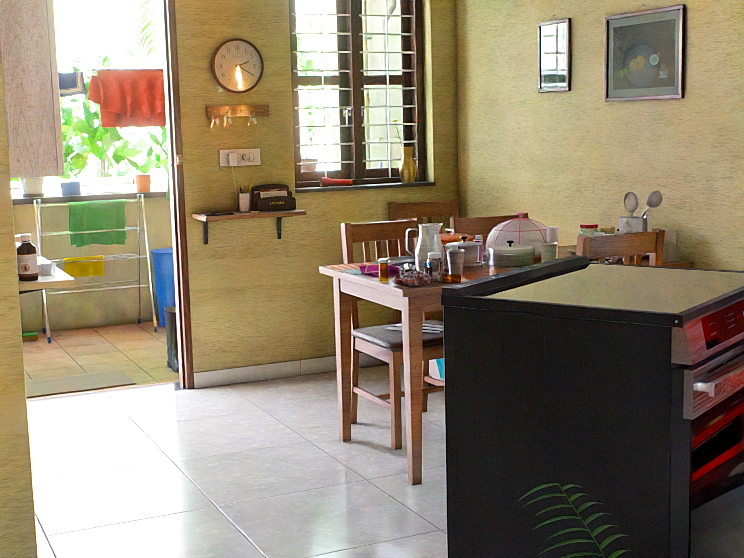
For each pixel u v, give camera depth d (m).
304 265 5.953
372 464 4.413
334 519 3.811
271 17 5.709
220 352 5.806
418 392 4.102
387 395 4.807
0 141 2.707
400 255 5.028
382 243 6.139
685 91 4.519
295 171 5.968
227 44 5.594
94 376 6.086
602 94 5.020
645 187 4.800
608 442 2.626
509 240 4.602
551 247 4.407
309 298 5.989
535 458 2.753
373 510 3.890
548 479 2.738
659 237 4.285
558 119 5.350
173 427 5.030
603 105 5.020
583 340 2.631
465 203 6.243
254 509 3.930
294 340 5.980
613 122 4.964
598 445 2.643
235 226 5.760
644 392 2.555
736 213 4.313
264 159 5.784
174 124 5.554
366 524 3.756
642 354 2.545
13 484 2.819
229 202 5.730
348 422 4.733
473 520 2.889
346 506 3.937
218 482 4.238
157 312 7.811
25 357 6.668
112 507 3.988
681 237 4.615
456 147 6.268
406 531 3.683
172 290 7.459
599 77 5.030
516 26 5.617
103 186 10.377
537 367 2.715
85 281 7.568
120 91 7.118
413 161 6.155
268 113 5.749
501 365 2.776
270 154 5.795
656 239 4.291
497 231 4.838
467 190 6.210
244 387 5.764
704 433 2.565
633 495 2.605
